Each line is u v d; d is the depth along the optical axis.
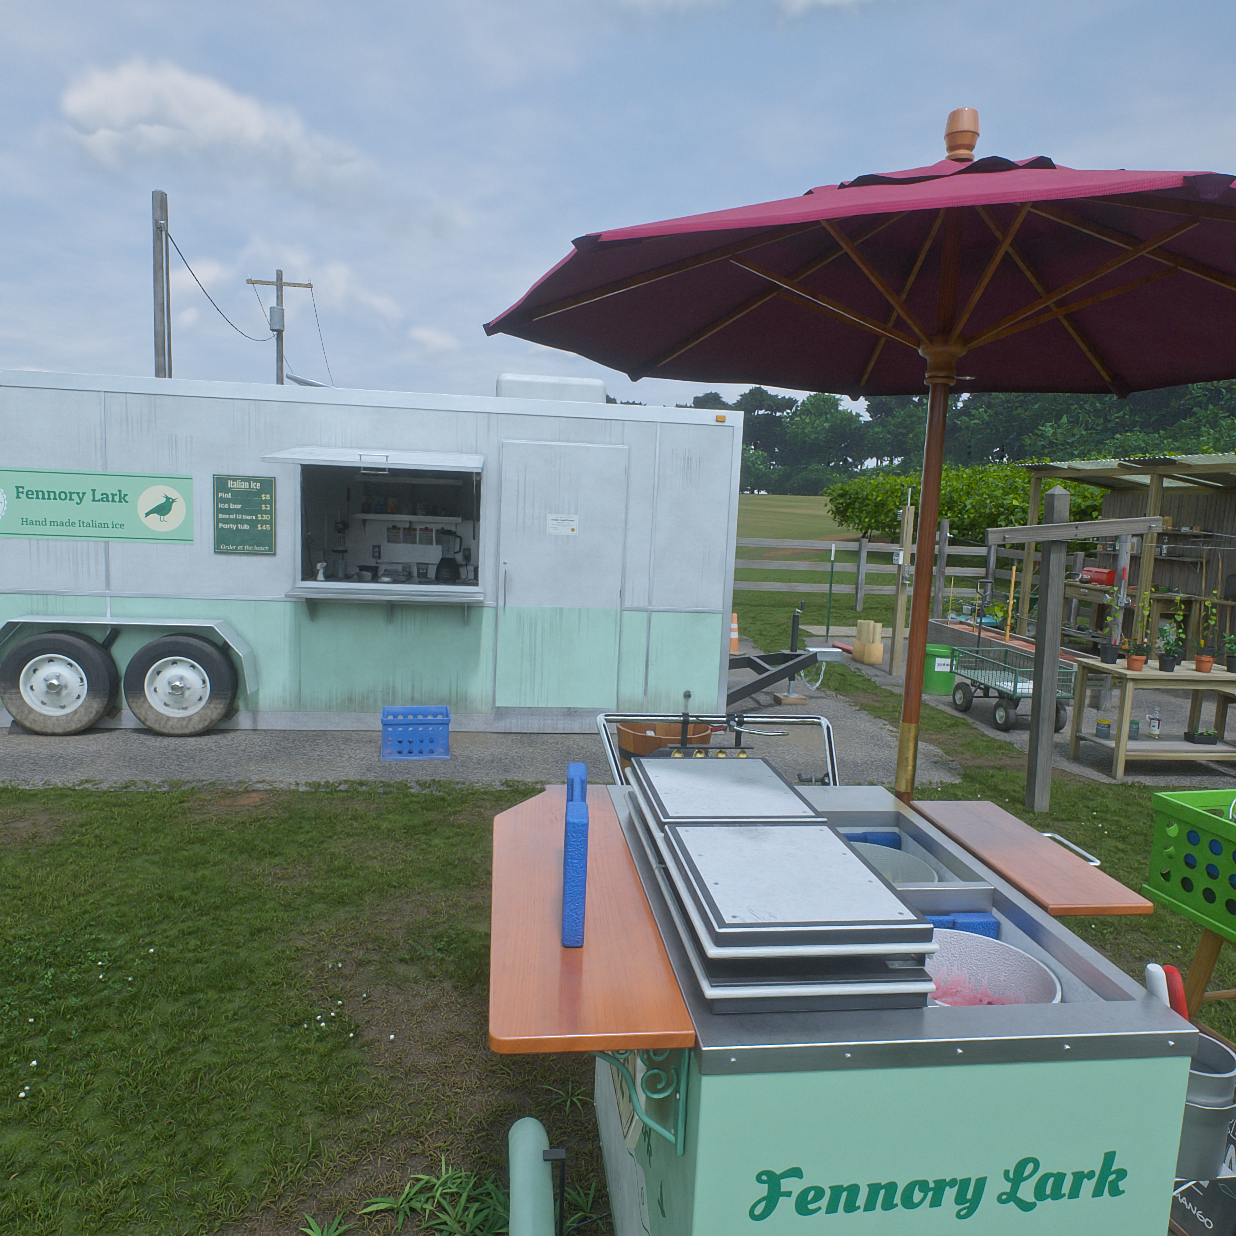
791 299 2.114
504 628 6.364
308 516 8.174
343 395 6.058
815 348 2.473
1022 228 1.934
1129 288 1.800
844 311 1.843
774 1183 1.049
